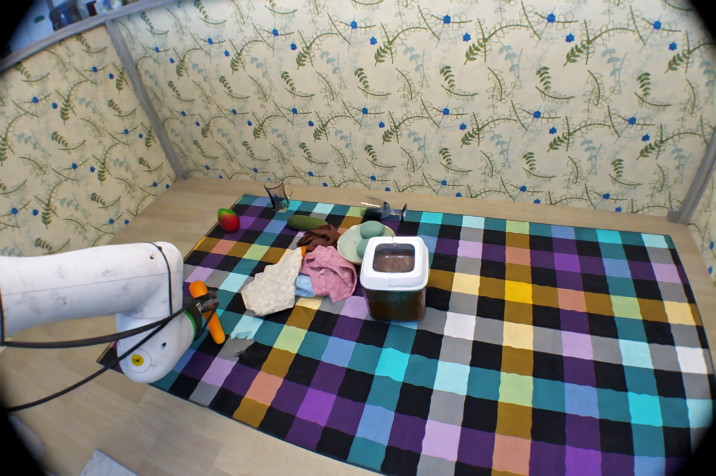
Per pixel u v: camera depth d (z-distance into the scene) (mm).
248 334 840
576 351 702
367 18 880
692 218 897
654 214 971
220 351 817
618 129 857
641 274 822
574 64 796
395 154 1128
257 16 959
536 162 996
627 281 813
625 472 513
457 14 810
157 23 1061
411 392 690
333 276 893
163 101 1279
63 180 1043
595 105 840
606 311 761
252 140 1275
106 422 699
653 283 796
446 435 618
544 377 672
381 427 641
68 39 972
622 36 718
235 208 1276
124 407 725
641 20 680
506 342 744
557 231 978
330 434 646
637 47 720
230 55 1069
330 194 1268
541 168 1003
